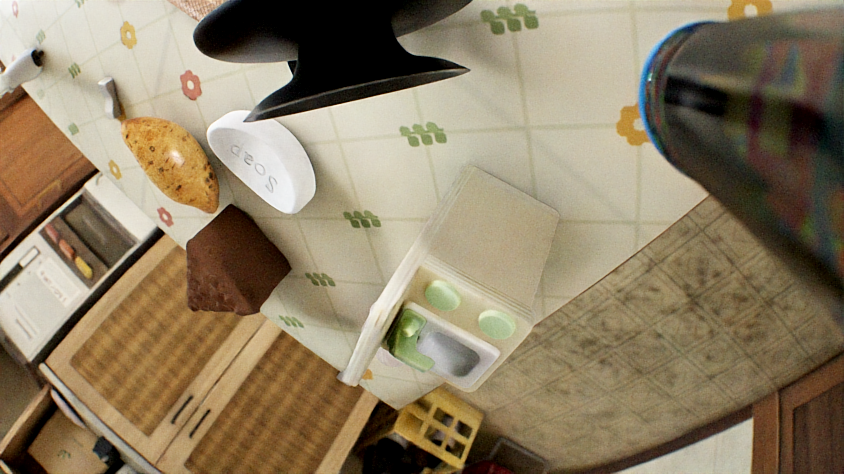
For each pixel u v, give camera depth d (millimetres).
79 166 1505
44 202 1355
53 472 1087
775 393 1163
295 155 346
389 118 317
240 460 1259
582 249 319
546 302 359
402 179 343
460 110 295
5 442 962
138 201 507
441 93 293
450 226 271
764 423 1128
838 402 911
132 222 1464
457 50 272
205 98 369
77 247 1326
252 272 414
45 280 1202
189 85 368
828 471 793
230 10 158
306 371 1531
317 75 184
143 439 1144
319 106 260
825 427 905
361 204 372
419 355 268
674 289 1132
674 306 1161
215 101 367
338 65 190
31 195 1337
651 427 1476
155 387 1249
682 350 1233
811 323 996
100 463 1215
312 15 167
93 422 1077
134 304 1349
